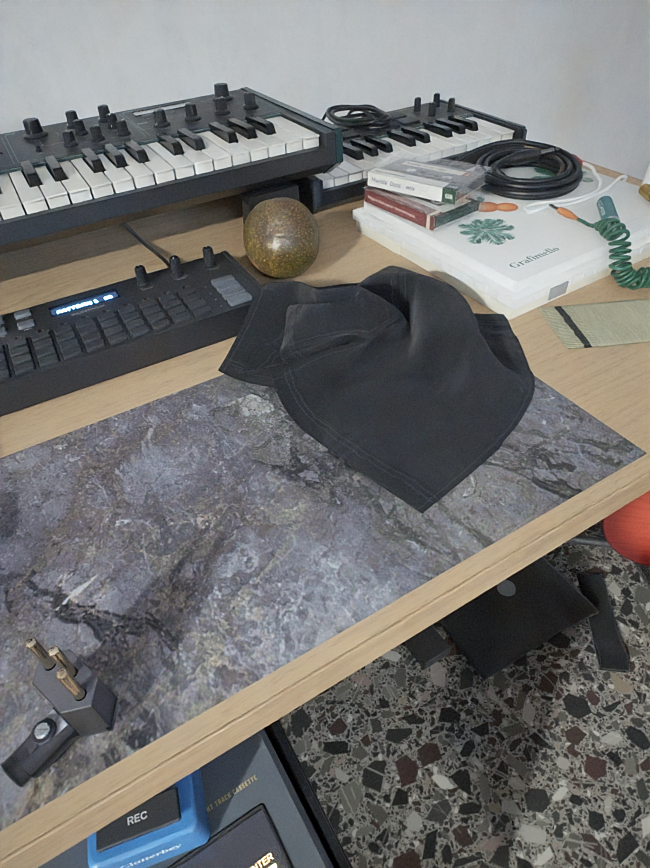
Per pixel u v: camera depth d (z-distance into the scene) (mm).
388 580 310
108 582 318
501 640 1010
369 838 846
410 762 917
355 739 946
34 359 432
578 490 348
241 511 350
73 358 431
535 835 839
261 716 272
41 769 242
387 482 356
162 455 389
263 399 427
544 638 1015
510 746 927
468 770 905
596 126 1273
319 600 303
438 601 301
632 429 385
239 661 281
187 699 269
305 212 510
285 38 839
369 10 877
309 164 580
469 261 510
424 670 1024
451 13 946
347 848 839
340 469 371
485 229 546
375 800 881
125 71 763
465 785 890
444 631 1075
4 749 257
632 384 419
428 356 435
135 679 277
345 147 705
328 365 422
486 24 990
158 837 389
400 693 996
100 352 435
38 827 235
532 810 861
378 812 870
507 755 917
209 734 258
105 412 426
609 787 878
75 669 245
